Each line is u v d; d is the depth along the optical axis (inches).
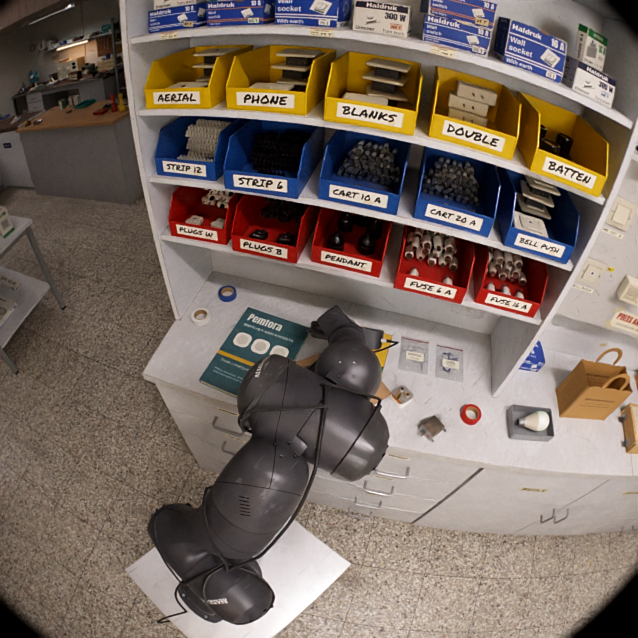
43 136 116.04
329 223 39.19
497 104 27.71
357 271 34.72
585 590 44.32
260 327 45.96
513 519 48.00
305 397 18.85
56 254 110.33
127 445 69.38
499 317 44.96
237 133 30.19
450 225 28.53
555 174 21.78
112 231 118.89
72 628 39.02
